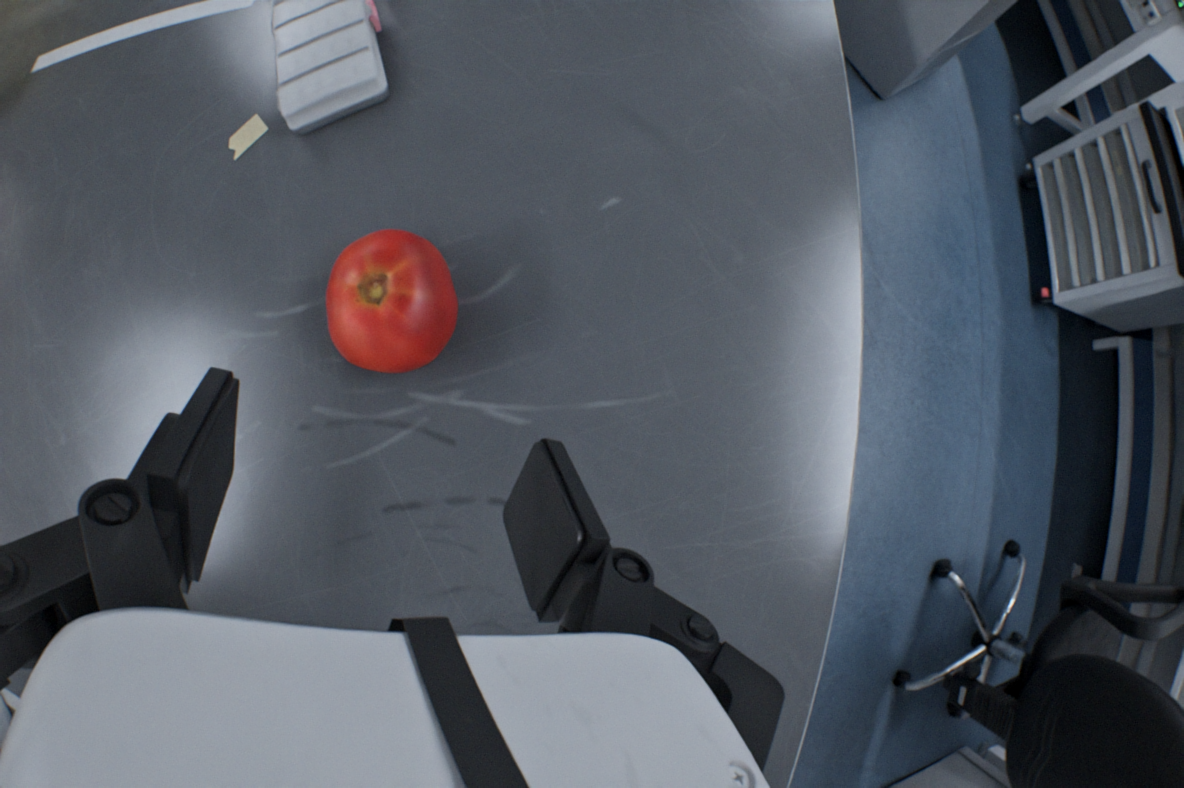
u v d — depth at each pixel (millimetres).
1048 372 1261
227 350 221
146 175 217
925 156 1236
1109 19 1106
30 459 198
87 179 210
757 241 254
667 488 243
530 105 244
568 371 240
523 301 239
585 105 247
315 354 227
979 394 1215
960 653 1181
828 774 1119
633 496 241
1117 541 1103
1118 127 814
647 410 243
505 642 62
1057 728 562
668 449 243
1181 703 540
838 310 257
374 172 234
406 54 238
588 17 250
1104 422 1299
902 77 1092
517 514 130
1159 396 1217
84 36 208
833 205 260
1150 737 359
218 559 215
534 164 243
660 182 249
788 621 247
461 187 238
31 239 202
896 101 1237
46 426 201
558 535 108
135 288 214
